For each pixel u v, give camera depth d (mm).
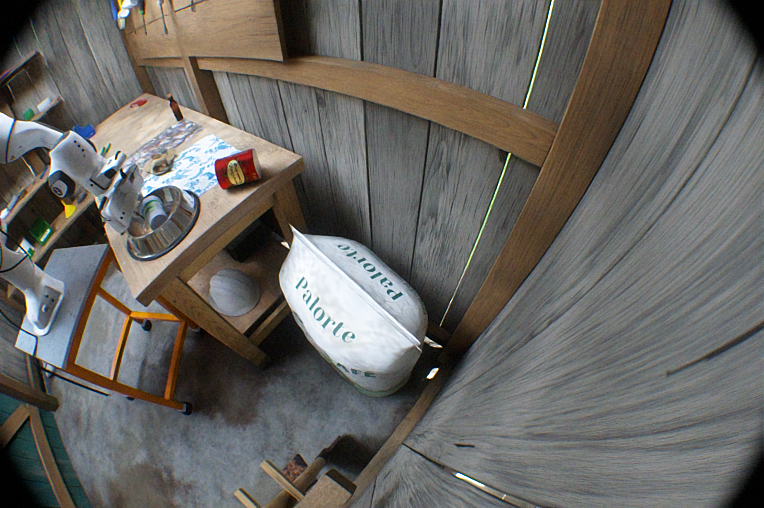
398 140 654
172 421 1066
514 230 520
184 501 831
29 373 859
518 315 435
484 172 567
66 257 688
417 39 438
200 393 1172
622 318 115
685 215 87
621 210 185
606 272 171
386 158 723
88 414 976
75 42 825
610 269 167
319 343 722
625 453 58
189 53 767
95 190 446
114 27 1015
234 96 956
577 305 195
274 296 1234
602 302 150
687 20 93
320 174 973
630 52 201
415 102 491
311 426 1124
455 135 548
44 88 798
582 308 181
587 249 240
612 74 235
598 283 173
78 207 1314
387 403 1193
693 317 61
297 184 1134
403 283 817
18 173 868
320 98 699
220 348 1320
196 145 877
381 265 848
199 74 875
